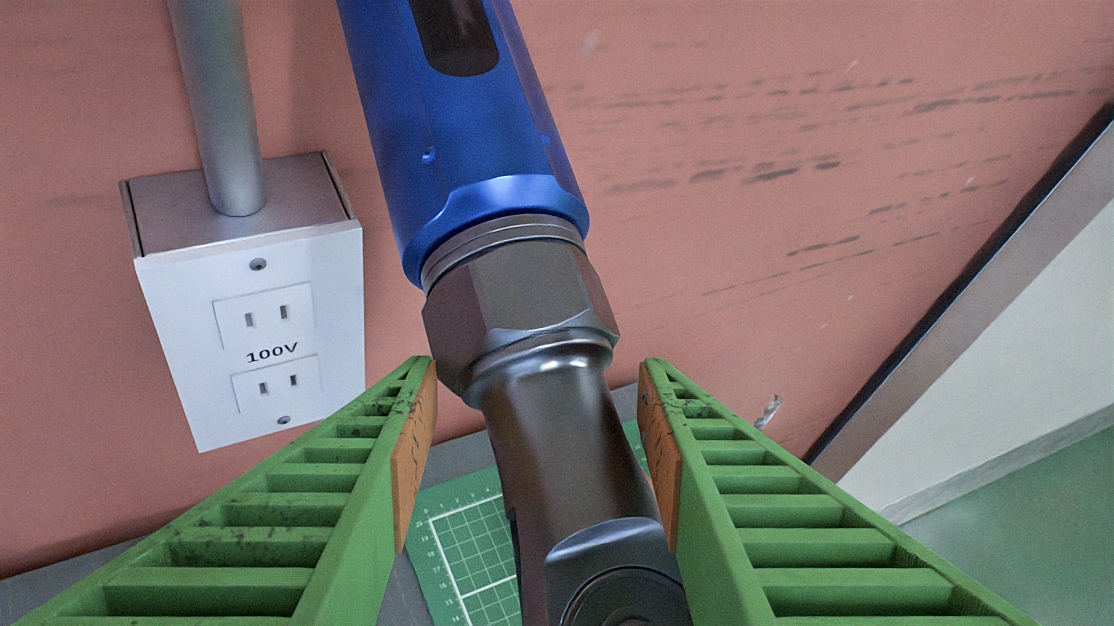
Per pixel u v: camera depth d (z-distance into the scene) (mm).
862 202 534
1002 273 680
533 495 139
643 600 135
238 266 271
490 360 147
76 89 247
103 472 400
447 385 158
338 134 304
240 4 249
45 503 399
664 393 140
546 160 160
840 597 86
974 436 1094
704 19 341
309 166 298
